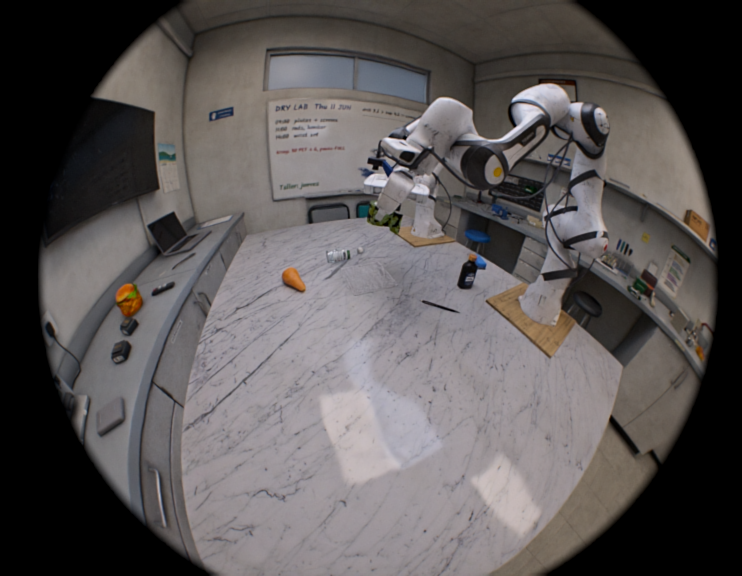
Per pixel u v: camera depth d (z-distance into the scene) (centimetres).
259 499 14.9
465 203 197.1
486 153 26.7
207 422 24.4
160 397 23.8
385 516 15.9
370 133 162.0
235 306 57.4
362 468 23.8
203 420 24.4
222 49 52.5
